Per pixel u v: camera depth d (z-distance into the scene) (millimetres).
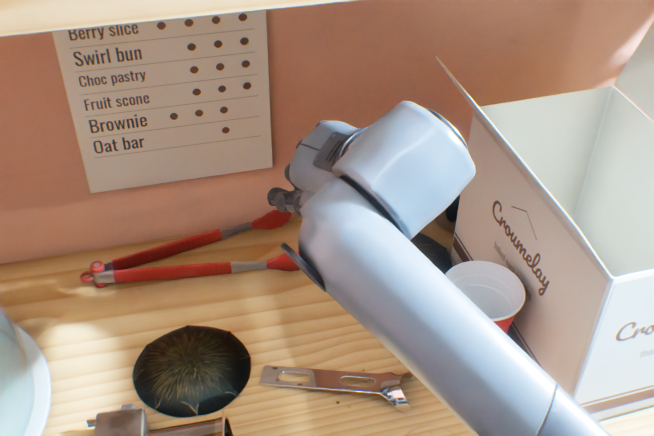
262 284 904
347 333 850
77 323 854
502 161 765
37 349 809
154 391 774
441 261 922
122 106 830
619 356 698
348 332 851
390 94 917
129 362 815
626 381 731
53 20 503
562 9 902
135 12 513
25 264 923
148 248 947
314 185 640
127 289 894
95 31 770
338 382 788
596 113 863
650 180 811
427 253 924
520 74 947
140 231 951
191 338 818
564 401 463
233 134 889
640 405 770
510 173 754
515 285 764
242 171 925
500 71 936
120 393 785
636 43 963
